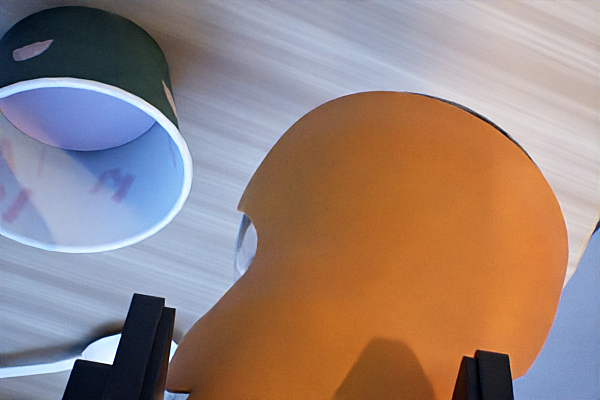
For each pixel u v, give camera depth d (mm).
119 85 460
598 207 567
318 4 491
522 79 517
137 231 502
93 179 521
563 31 502
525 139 539
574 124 534
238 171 547
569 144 541
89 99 511
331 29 499
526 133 537
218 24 496
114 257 581
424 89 520
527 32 502
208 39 501
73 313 606
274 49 505
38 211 509
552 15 496
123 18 492
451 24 498
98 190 518
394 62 510
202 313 607
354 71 513
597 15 497
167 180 500
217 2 489
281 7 491
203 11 492
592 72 516
